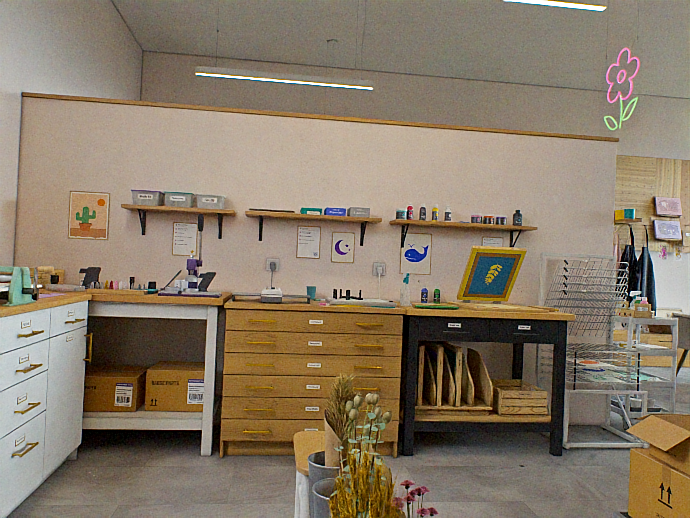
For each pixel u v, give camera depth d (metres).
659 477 2.012
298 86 6.852
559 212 4.067
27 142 3.616
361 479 0.866
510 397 3.467
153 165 3.713
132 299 3.025
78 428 2.922
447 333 3.281
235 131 3.781
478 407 3.430
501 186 4.013
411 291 3.927
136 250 3.697
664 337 6.960
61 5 4.180
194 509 2.433
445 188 3.961
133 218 3.696
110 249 3.677
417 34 5.836
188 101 6.687
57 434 2.633
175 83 6.669
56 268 3.634
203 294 3.172
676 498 1.927
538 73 6.815
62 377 2.664
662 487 1.995
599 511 2.596
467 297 3.789
